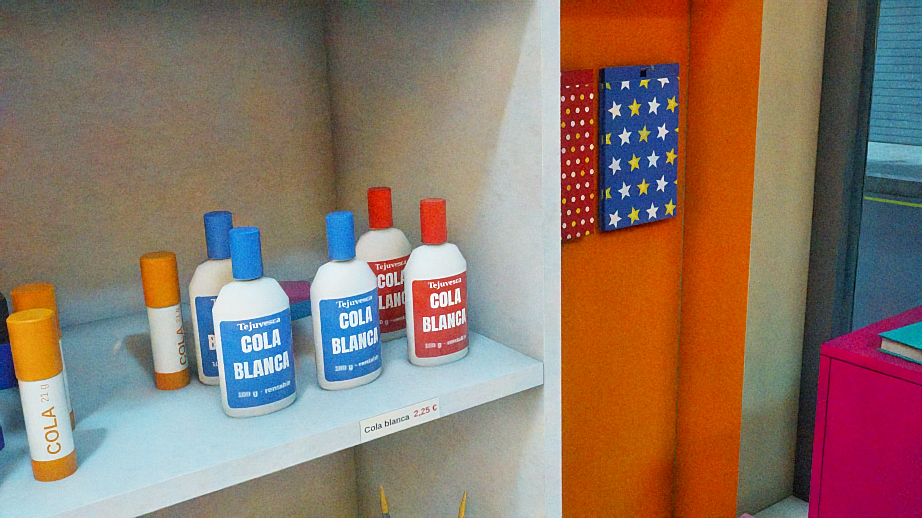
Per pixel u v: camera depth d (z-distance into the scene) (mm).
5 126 711
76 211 755
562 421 1189
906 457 808
